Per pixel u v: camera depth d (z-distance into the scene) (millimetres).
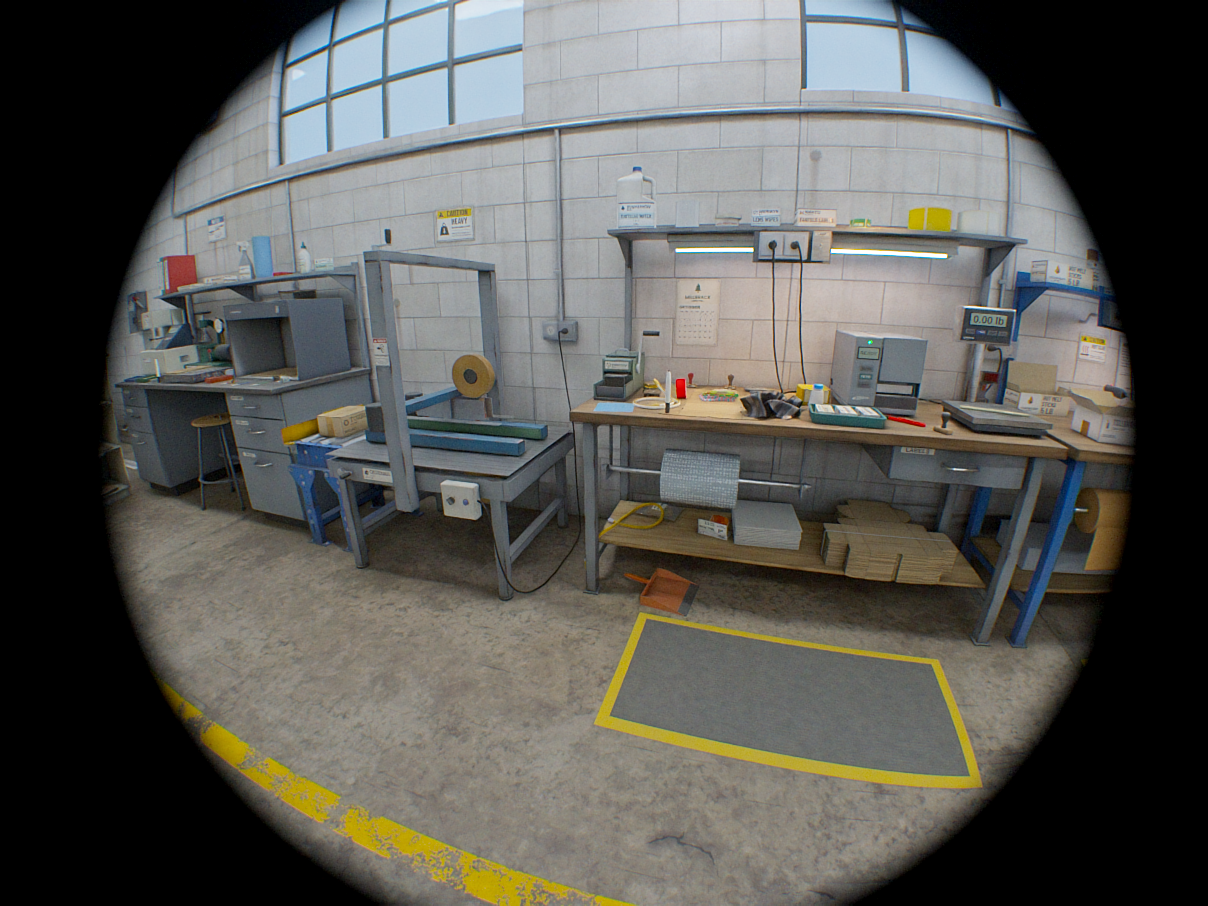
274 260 2922
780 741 1320
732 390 2168
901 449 1572
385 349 1740
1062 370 1899
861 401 1753
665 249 2254
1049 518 2098
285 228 2822
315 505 2391
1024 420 1454
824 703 1452
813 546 2098
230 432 3402
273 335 2825
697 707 1461
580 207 2301
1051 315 1850
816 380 2244
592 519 1975
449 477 1916
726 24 1868
